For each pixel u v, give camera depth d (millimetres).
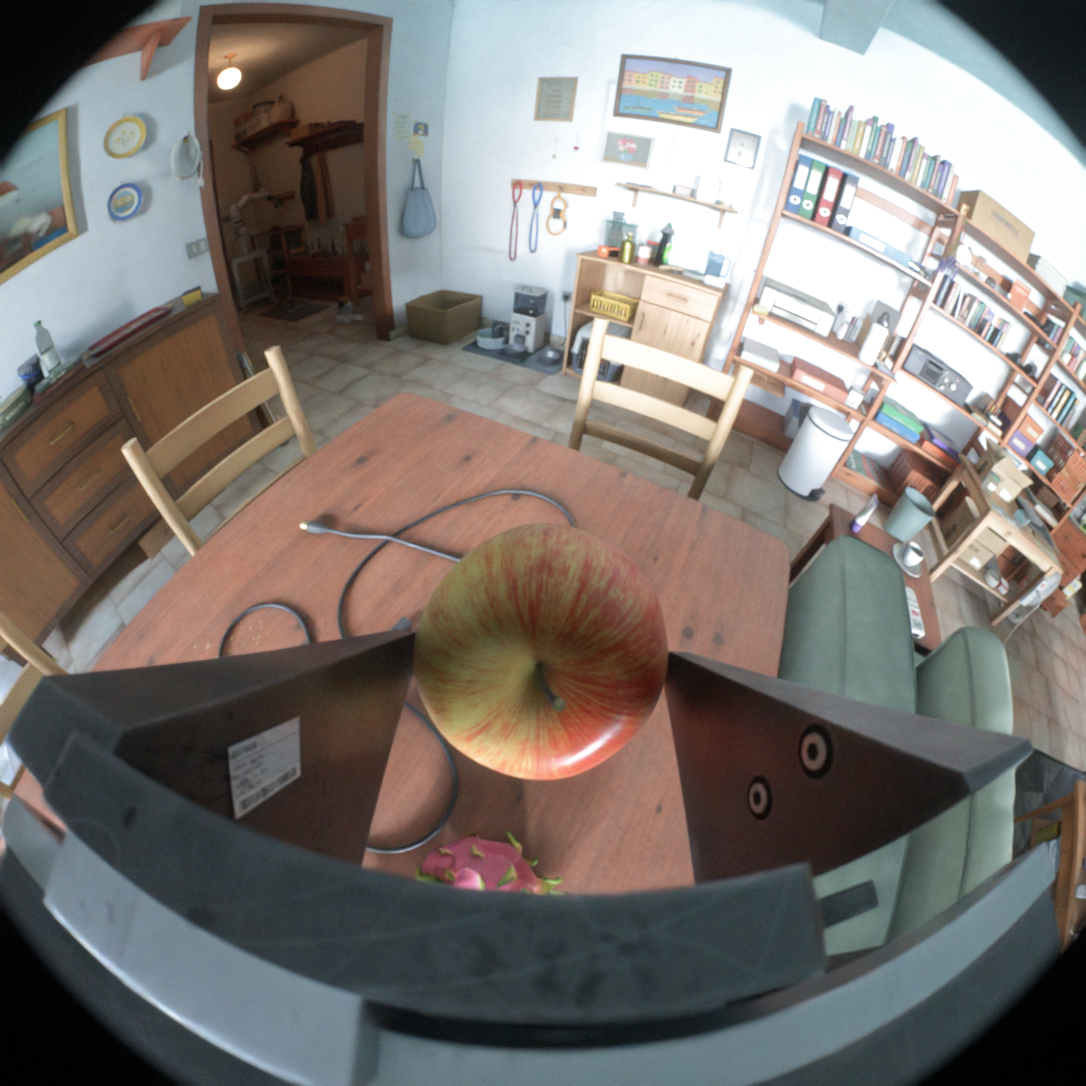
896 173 894
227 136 2171
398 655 98
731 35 855
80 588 889
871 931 190
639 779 358
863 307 1623
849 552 554
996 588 1403
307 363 2384
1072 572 1265
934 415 1727
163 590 416
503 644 94
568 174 1869
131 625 369
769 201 1510
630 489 640
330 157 2464
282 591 451
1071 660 1252
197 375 1153
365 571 488
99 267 709
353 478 596
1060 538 1266
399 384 2223
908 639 441
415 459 638
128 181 590
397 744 357
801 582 657
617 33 1064
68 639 892
